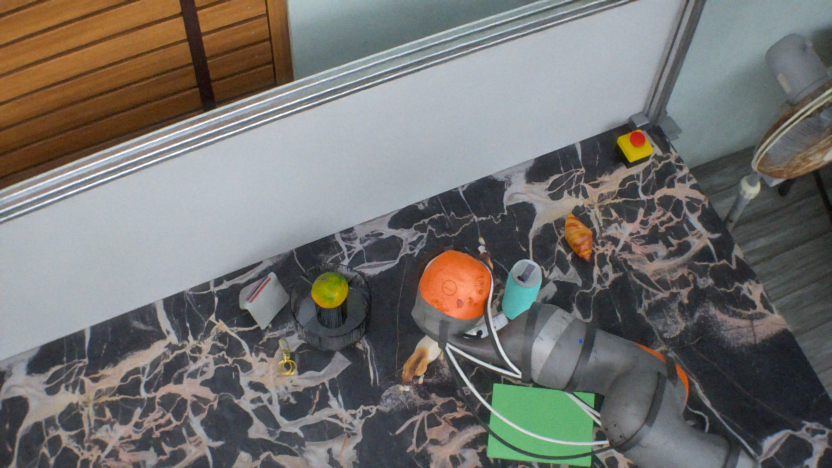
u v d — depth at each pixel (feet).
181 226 6.962
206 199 6.827
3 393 7.205
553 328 5.740
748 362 7.595
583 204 8.236
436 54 6.373
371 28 7.235
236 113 6.110
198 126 6.046
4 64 6.054
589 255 7.931
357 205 7.808
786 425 7.342
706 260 8.026
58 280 6.809
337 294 7.054
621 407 5.456
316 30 7.005
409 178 7.813
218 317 7.614
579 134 8.440
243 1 6.558
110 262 6.926
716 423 7.341
